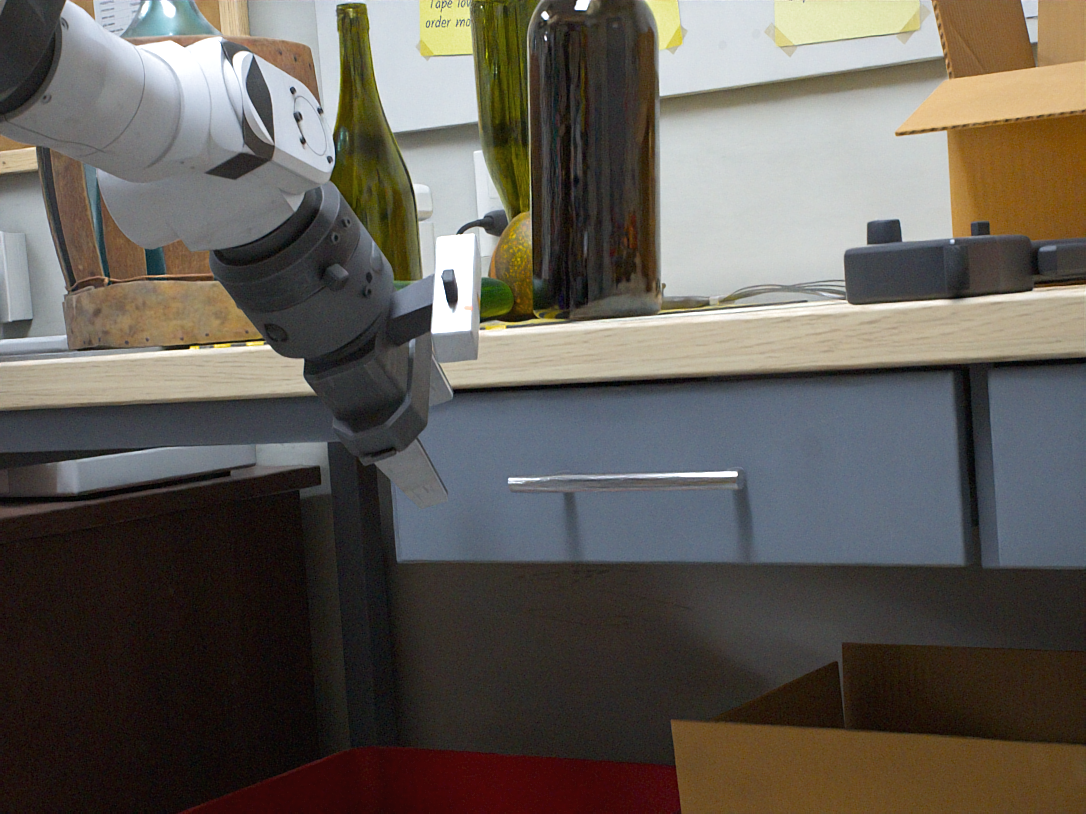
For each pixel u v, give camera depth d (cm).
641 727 214.0
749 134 201.2
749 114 201.0
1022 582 190.2
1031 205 151.7
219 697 218.0
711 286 204.9
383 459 121.1
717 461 126.5
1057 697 166.7
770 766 146.0
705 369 125.7
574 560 132.9
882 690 174.9
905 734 140.0
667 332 126.9
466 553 137.5
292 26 230.6
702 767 149.1
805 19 194.8
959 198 154.4
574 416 131.8
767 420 124.4
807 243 198.8
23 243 255.7
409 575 228.8
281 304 114.7
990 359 115.9
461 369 135.6
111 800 204.1
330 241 113.9
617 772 192.7
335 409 120.9
